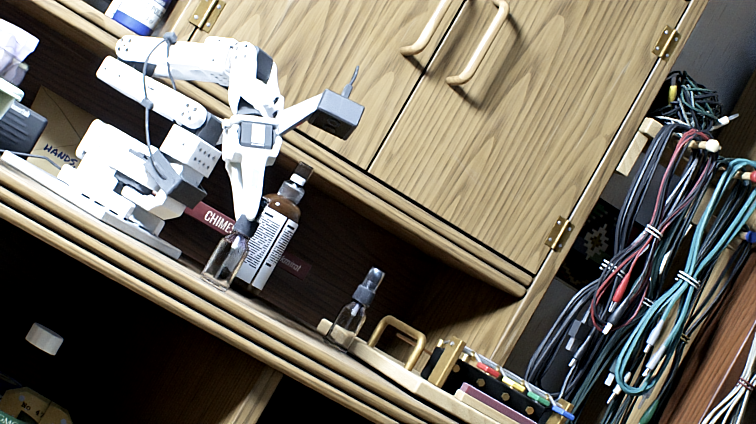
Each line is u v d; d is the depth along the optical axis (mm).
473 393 1774
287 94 1961
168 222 2208
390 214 2028
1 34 1747
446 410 1757
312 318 2299
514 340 2112
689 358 2190
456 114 2039
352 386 1675
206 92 1937
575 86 2090
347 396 1676
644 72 2121
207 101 1928
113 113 2161
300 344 1649
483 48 1997
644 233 2072
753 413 2572
